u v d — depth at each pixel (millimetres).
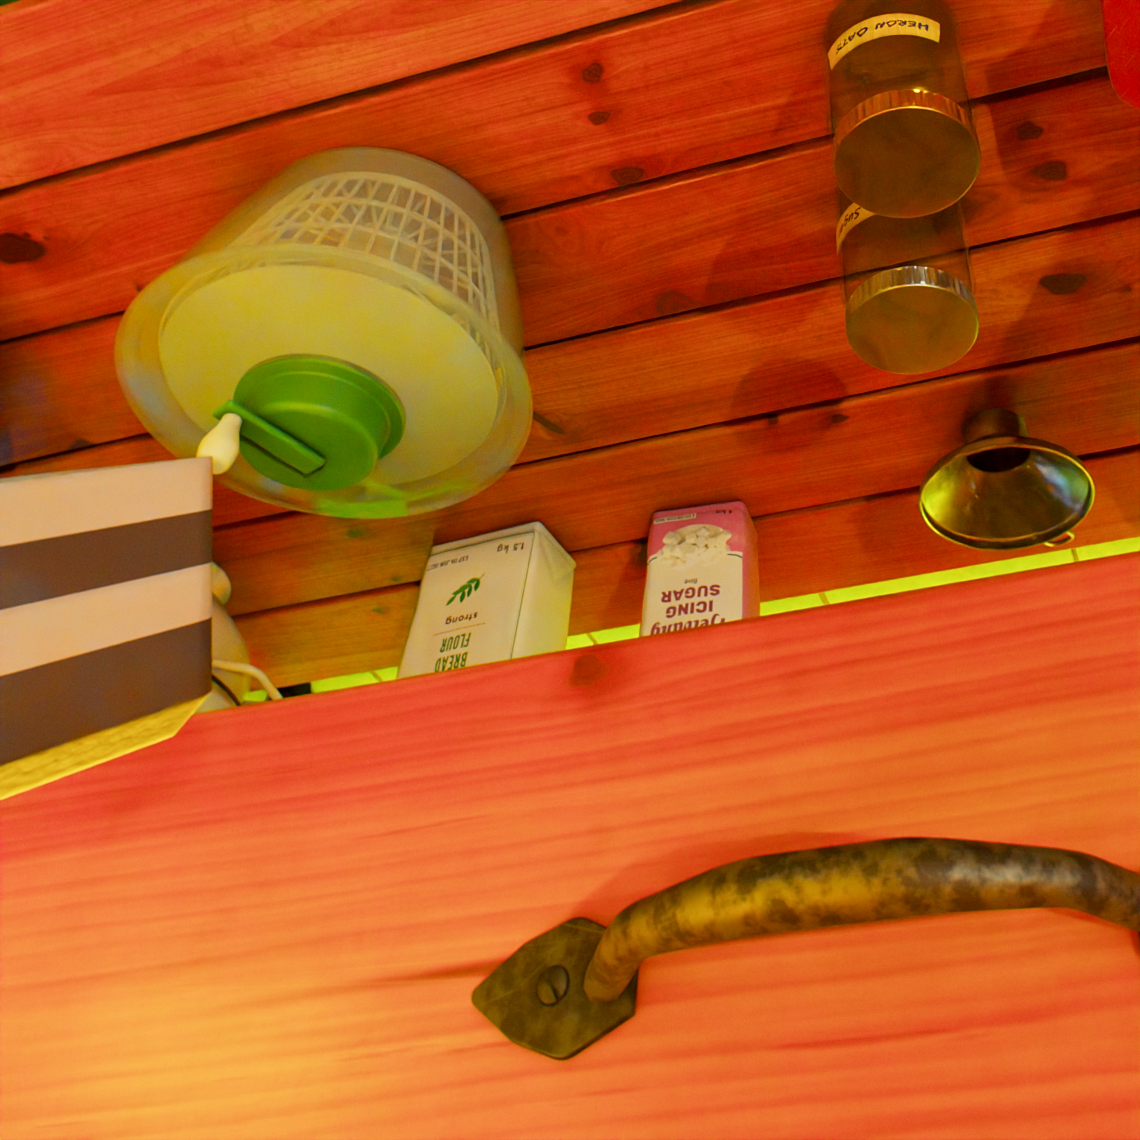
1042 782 211
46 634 62
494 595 1016
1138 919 182
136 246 881
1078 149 819
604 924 216
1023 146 818
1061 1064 180
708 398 971
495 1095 200
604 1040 201
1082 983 187
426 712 260
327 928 231
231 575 1122
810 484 1034
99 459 1025
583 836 229
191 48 779
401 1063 208
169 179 843
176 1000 229
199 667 69
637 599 1138
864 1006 194
